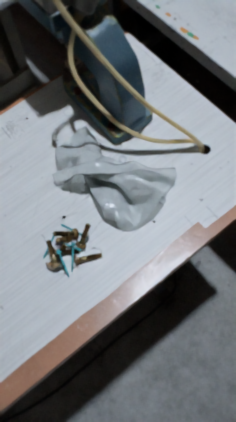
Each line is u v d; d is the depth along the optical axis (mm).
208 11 1005
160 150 862
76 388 1373
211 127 877
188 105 906
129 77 745
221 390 1336
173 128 883
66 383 1357
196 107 902
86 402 1352
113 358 1404
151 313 1429
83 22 709
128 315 1462
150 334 1428
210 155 848
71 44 724
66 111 926
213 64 946
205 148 874
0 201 840
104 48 710
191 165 841
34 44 2073
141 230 788
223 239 1555
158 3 1030
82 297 742
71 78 922
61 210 820
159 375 1370
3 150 893
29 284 760
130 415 1326
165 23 1003
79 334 714
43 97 948
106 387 1367
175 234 780
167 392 1346
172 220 792
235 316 1432
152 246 773
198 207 800
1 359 707
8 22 1376
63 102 937
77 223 805
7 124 923
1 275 772
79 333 714
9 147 896
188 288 1486
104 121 865
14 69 1702
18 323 731
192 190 816
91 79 917
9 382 689
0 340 721
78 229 800
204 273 1505
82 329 717
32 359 702
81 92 902
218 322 1428
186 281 1498
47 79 1967
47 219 814
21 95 1649
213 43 959
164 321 1443
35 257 782
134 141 877
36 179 855
